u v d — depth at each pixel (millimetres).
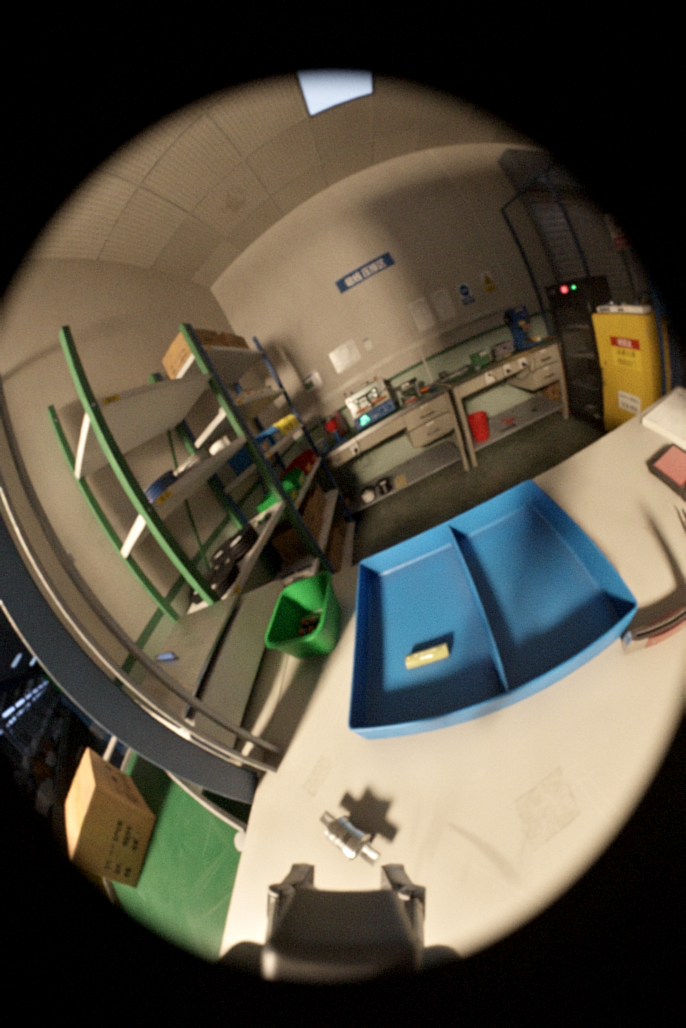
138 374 873
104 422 406
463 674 179
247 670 316
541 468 1333
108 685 111
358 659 238
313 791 164
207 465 790
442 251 1354
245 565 835
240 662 311
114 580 610
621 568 108
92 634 461
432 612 254
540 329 1440
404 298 1723
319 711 241
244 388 1947
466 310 1634
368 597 334
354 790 151
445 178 806
